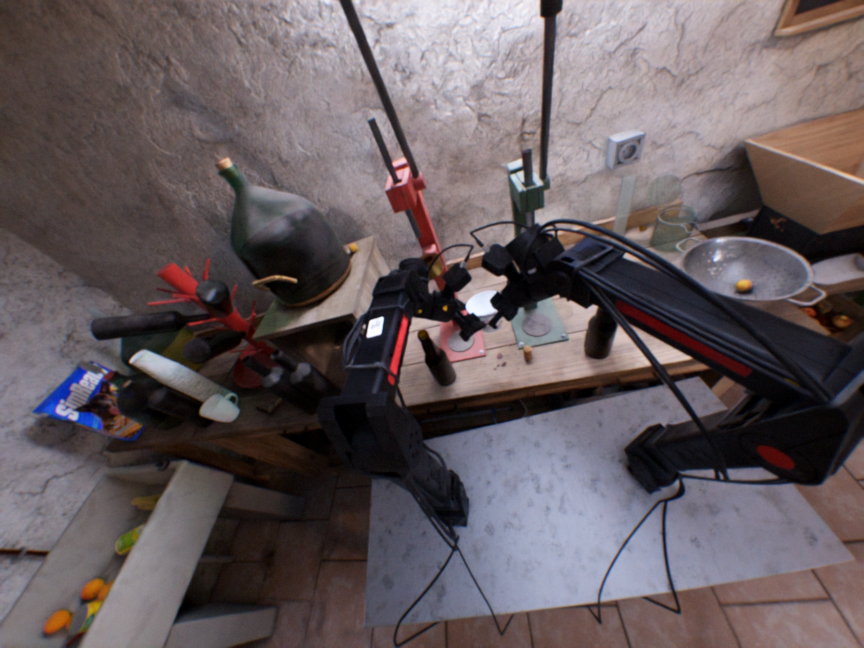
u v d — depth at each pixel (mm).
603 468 537
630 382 738
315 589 1262
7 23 591
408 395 825
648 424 561
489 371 792
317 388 764
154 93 708
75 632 792
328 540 1383
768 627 802
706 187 923
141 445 1062
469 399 776
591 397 1064
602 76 703
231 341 858
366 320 410
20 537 876
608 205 972
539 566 472
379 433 280
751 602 849
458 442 662
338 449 306
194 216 973
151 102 721
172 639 866
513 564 484
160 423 1009
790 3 580
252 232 621
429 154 841
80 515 990
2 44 617
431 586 499
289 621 1203
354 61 675
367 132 796
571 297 354
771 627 800
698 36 641
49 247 1055
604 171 887
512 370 770
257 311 1361
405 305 409
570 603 430
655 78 703
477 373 800
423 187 543
